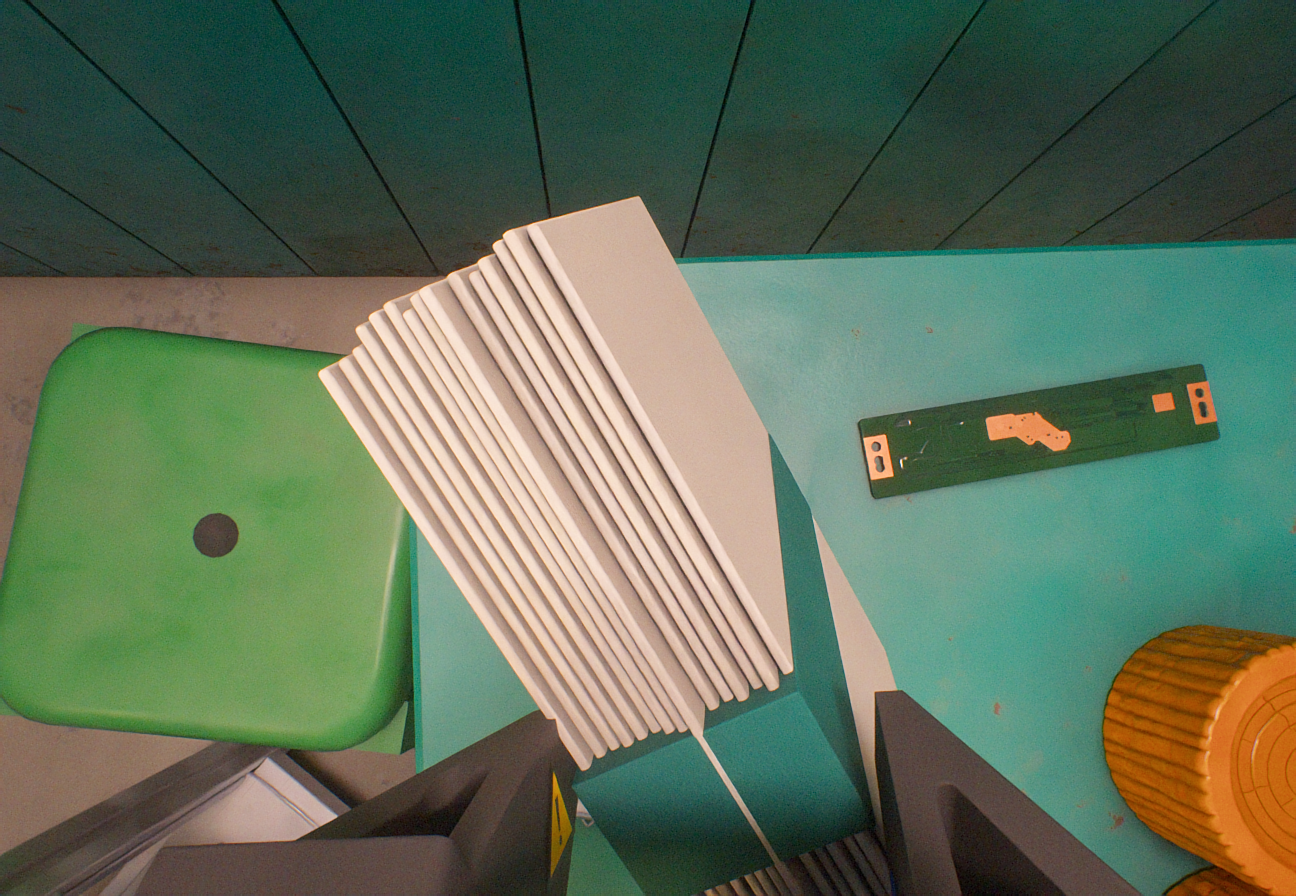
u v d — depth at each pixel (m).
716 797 0.126
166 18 0.556
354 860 0.084
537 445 0.115
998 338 0.389
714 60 0.618
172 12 0.550
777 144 0.752
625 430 0.113
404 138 0.725
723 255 1.044
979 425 0.379
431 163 0.774
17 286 1.065
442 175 0.800
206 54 0.596
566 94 0.660
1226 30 0.596
